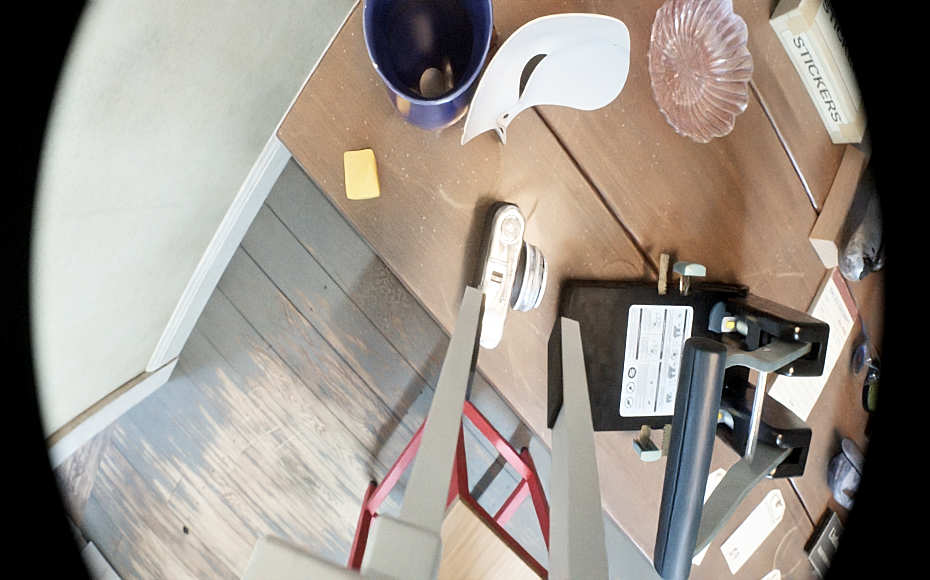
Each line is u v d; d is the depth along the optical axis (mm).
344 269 1168
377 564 78
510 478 1290
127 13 396
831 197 418
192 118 640
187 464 1234
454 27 316
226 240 1044
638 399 411
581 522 93
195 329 1172
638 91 399
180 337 1118
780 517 485
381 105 390
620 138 405
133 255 695
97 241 571
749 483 282
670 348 405
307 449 1244
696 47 395
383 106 390
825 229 414
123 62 434
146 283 797
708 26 392
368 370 1216
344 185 399
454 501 681
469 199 407
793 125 410
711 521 266
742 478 289
